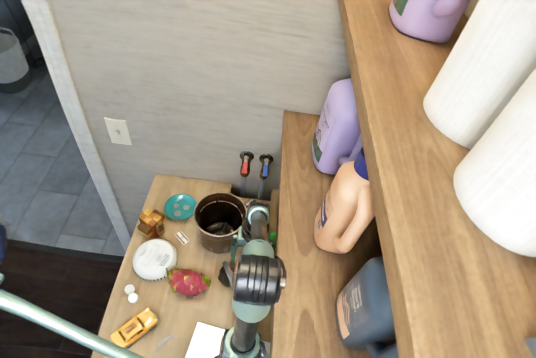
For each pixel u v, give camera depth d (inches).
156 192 46.87
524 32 11.64
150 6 29.94
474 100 14.31
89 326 69.02
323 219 25.01
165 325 36.09
